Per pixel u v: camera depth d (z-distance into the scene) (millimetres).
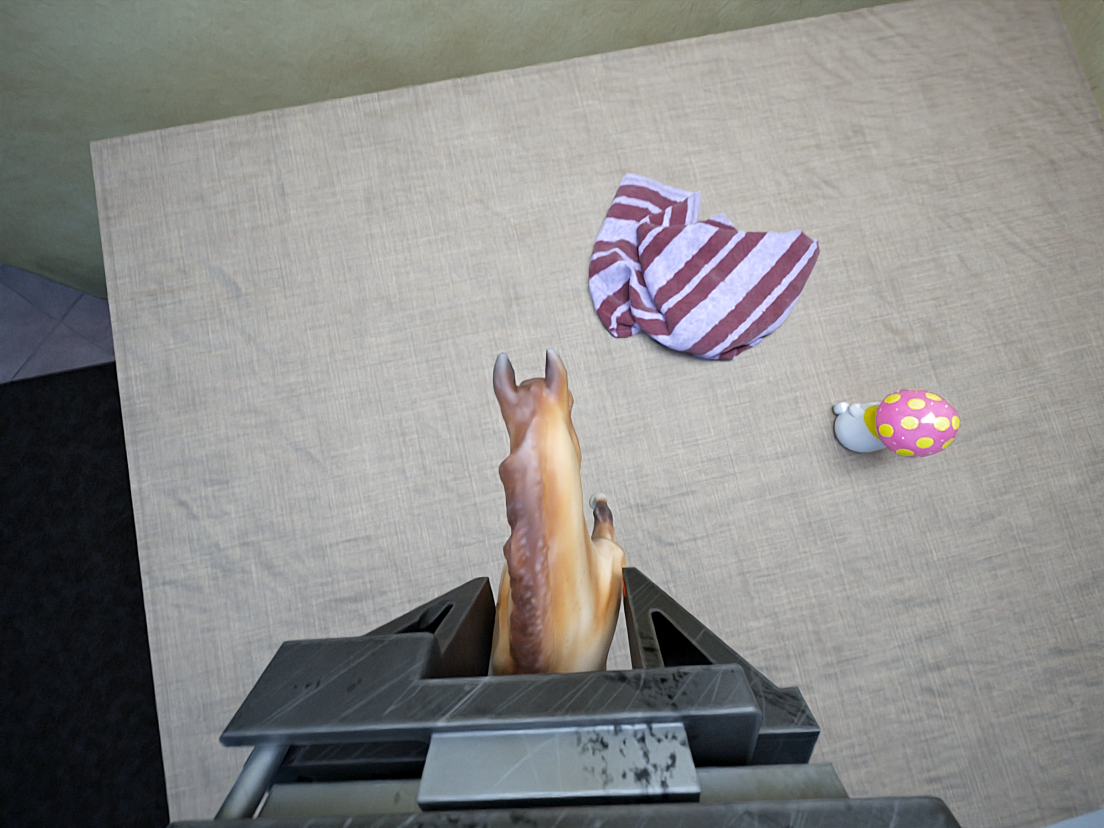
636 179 530
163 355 496
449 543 482
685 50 567
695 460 503
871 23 583
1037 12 594
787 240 492
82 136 670
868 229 546
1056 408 527
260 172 526
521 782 54
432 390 502
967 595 496
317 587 472
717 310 473
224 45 588
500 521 487
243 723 63
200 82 629
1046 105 577
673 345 487
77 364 1349
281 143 532
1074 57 588
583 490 495
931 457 514
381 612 471
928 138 565
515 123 546
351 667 69
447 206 530
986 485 512
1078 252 553
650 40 719
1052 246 553
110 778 1226
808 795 54
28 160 690
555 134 546
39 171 713
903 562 498
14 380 1339
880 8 586
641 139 550
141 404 488
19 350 1347
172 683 455
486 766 56
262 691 67
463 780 55
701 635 94
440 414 499
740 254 496
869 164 557
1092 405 529
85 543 1298
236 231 516
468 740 59
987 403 524
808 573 493
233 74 628
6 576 1280
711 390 514
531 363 510
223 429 488
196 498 478
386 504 485
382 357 505
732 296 478
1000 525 507
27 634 1263
